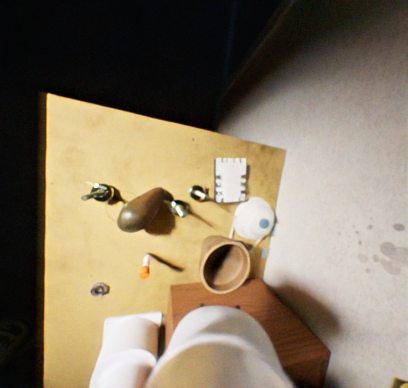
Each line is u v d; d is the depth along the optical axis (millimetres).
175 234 357
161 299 370
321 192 317
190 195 338
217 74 1067
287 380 62
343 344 259
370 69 257
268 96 518
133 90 937
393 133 224
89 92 876
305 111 372
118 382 254
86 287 318
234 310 109
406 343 196
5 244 863
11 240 868
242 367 55
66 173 281
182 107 1031
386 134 231
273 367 63
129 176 312
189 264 378
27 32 771
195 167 348
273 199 424
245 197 397
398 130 220
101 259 319
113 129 293
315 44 362
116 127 293
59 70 826
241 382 50
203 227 375
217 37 1033
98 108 281
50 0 779
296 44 419
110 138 293
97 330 336
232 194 353
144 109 968
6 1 736
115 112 290
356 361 241
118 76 905
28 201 866
